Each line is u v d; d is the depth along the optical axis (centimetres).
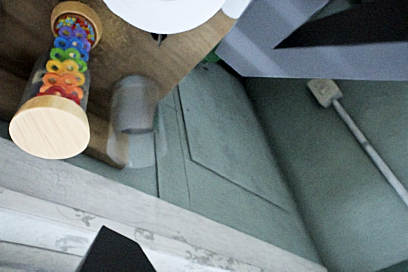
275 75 7.8
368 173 88.1
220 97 108.6
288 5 5.6
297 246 81.0
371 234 81.3
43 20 39.6
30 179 36.4
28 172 36.8
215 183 69.8
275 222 80.1
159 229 46.2
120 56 44.4
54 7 38.8
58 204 33.1
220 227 57.8
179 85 87.0
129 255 7.0
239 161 85.4
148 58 45.3
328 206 92.0
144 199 47.7
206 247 51.5
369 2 6.0
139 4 34.8
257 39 6.9
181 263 42.4
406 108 88.6
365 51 5.7
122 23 41.3
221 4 36.2
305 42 6.4
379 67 5.8
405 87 91.4
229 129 94.6
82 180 41.5
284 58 7.0
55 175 39.0
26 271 35.8
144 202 47.3
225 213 65.3
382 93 95.3
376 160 86.1
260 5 6.0
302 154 105.8
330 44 6.0
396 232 77.9
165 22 36.5
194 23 37.2
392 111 90.9
